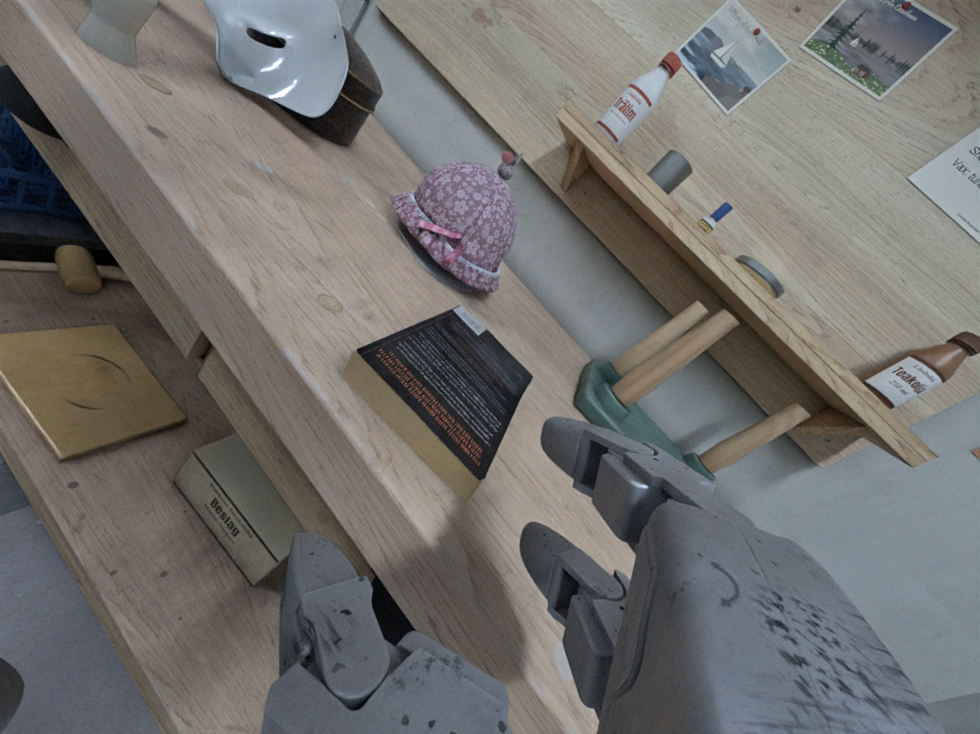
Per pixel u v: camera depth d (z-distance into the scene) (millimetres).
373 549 191
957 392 545
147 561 543
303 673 59
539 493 272
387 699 58
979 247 513
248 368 206
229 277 201
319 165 405
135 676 508
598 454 145
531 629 183
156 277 321
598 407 457
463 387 257
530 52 695
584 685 112
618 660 79
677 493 98
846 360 588
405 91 827
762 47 565
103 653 608
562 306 767
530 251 775
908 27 505
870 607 645
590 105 670
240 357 207
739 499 697
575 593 151
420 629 187
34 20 232
